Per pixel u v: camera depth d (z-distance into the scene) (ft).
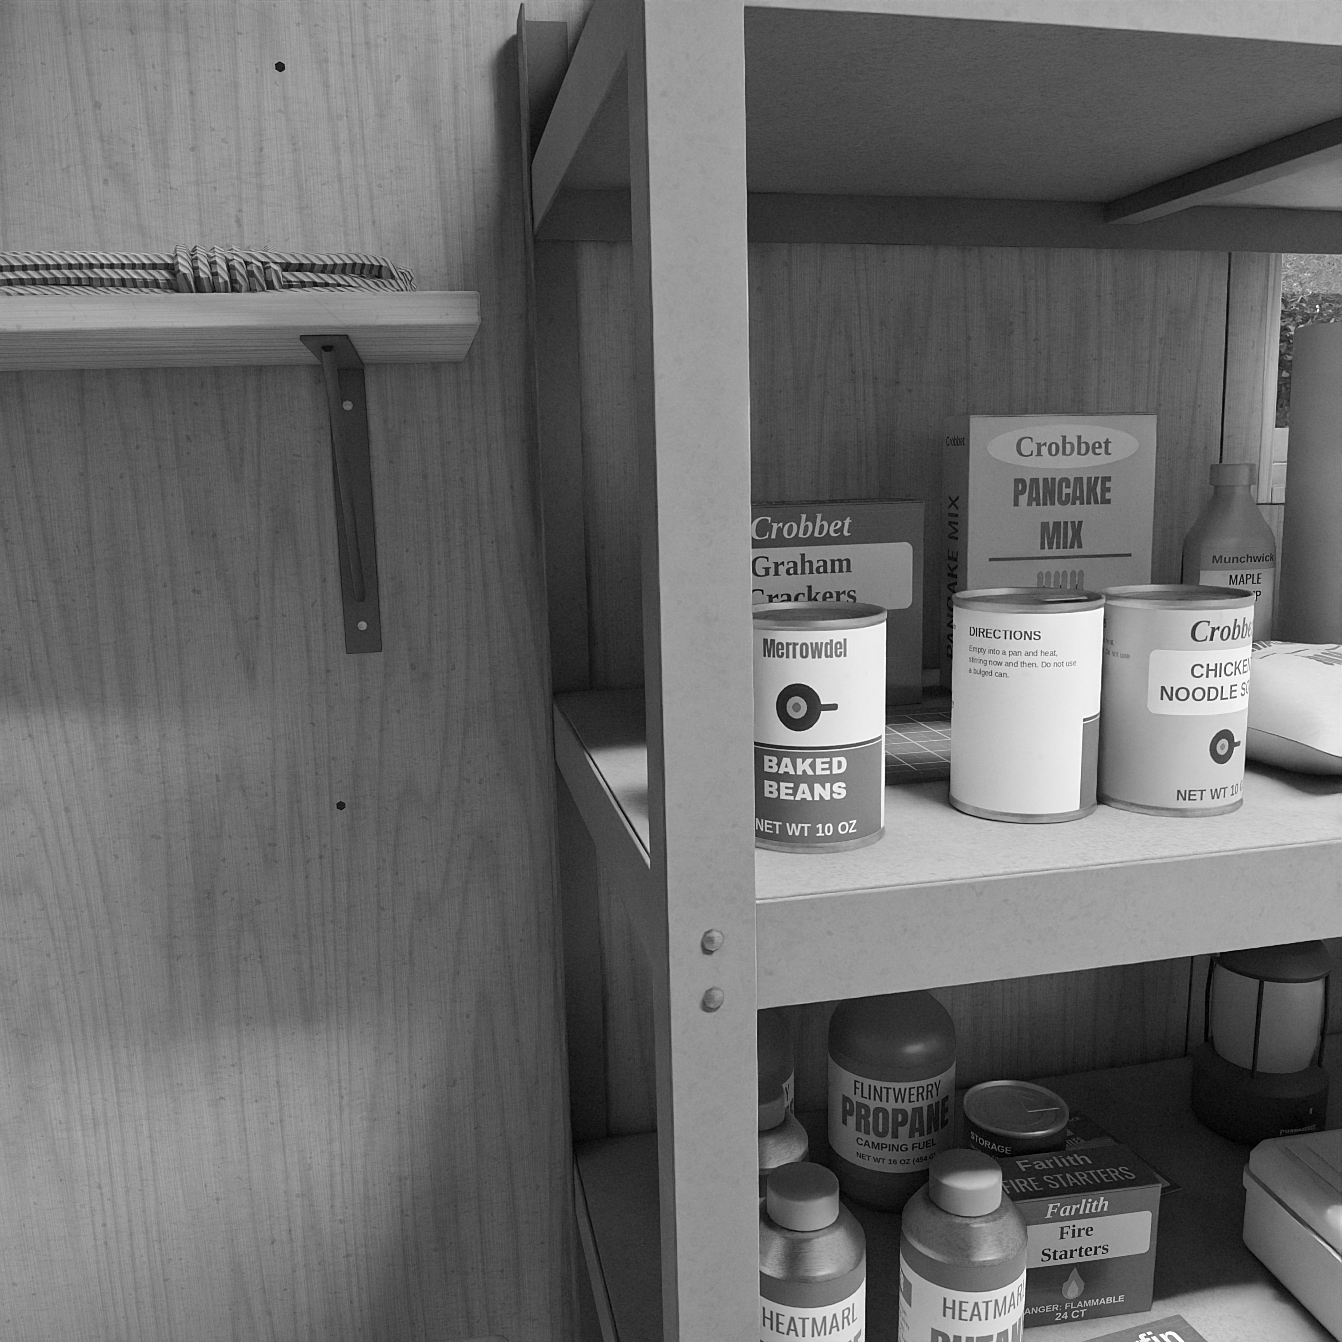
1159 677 1.951
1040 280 3.331
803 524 2.774
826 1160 3.306
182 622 3.034
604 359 3.132
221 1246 3.335
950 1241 2.073
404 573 3.124
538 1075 3.437
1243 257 3.442
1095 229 3.274
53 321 2.094
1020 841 1.879
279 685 3.109
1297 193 3.161
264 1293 3.385
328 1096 3.323
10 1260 3.222
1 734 2.992
